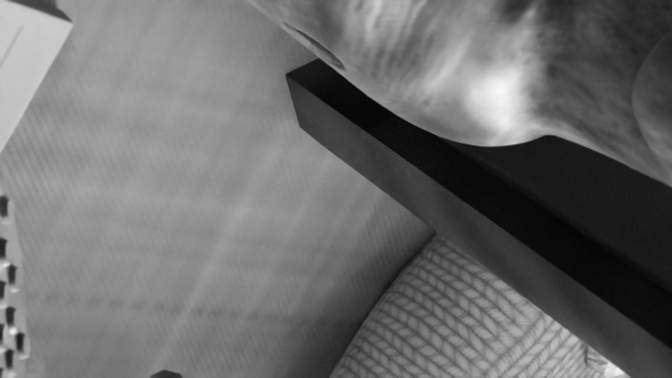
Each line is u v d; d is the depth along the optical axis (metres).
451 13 0.199
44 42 0.268
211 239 0.324
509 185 0.284
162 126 0.300
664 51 0.183
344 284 0.354
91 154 0.295
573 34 0.204
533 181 0.264
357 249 0.350
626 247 0.244
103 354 0.325
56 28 0.268
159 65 0.292
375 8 0.198
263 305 0.343
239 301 0.338
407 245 0.358
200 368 0.343
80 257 0.307
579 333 0.248
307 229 0.338
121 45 0.285
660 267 0.239
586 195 0.257
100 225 0.305
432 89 0.208
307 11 0.202
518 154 0.271
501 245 0.259
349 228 0.345
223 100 0.305
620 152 0.203
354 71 0.214
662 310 0.250
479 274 0.339
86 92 0.286
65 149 0.291
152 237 0.314
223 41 0.297
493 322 0.335
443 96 0.209
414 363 0.337
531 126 0.214
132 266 0.316
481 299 0.337
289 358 0.358
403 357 0.338
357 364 0.345
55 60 0.278
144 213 0.310
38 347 0.314
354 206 0.342
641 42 0.200
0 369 0.170
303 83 0.313
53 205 0.296
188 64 0.295
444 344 0.336
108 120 0.292
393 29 0.200
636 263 0.241
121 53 0.286
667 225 0.247
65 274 0.307
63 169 0.293
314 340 0.359
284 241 0.336
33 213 0.295
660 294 0.252
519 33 0.202
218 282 0.332
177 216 0.315
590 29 0.203
